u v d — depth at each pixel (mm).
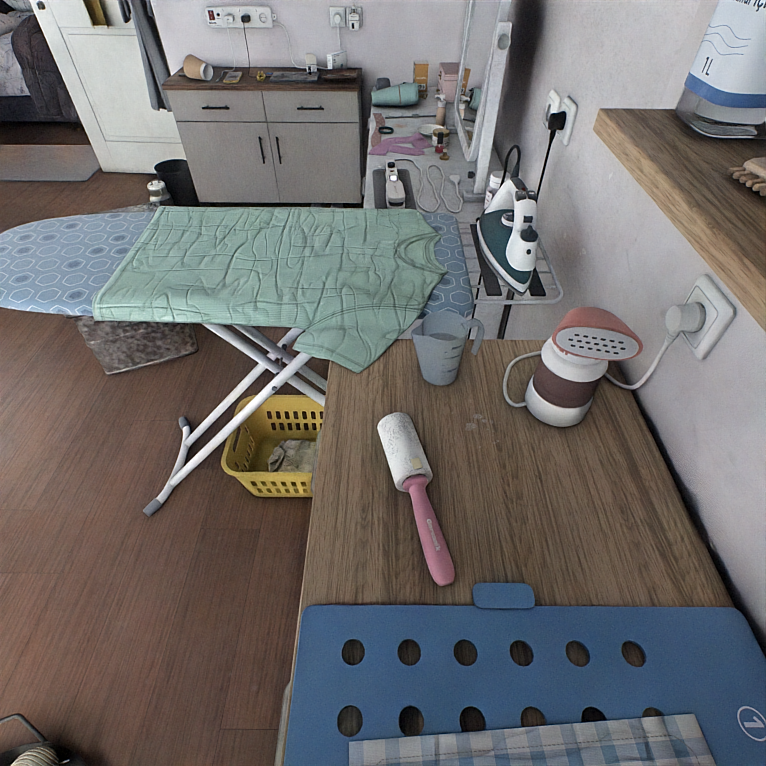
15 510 1548
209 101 2397
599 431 708
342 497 629
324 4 2387
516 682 476
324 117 2450
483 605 525
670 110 482
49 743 1100
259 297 909
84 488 1606
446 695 468
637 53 782
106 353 1906
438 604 536
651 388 734
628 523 605
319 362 2040
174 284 944
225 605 1346
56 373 1985
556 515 613
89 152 3630
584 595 543
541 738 443
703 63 419
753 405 531
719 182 362
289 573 1410
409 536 592
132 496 1585
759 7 359
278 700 1189
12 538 1481
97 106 3064
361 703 463
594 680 478
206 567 1421
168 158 3277
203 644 1276
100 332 1835
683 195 348
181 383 1949
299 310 895
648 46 749
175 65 2583
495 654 494
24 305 923
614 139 453
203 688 1206
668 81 695
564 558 573
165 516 1536
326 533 594
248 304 899
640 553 578
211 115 2445
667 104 697
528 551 579
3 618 1319
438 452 681
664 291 702
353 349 825
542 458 674
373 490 637
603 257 899
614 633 508
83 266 996
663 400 703
